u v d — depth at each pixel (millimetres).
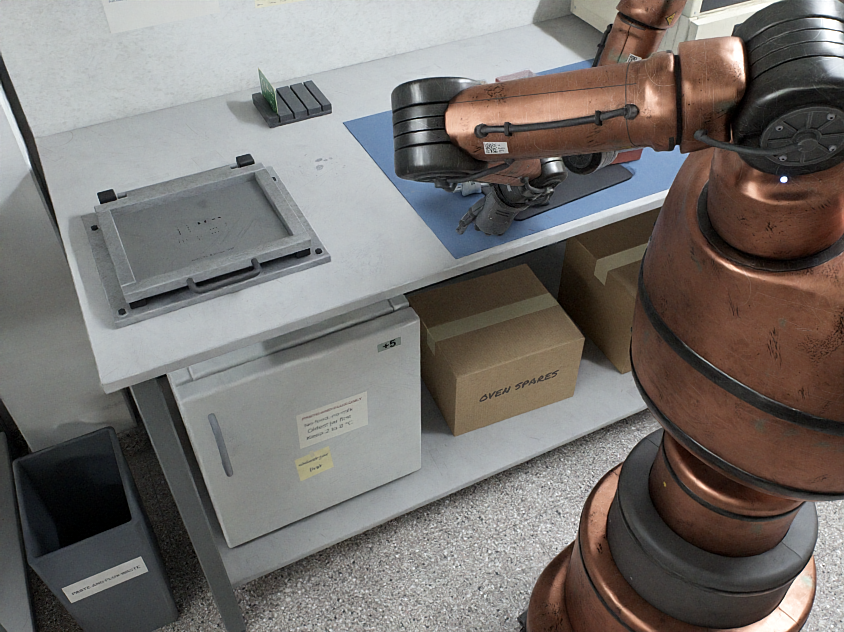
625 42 1094
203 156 1489
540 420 1992
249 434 1503
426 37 1794
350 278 1236
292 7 1608
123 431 2037
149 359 1114
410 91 751
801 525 1212
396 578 1837
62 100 1519
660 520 1219
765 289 771
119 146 1516
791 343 789
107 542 1469
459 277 2386
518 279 2045
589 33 1858
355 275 1241
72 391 1885
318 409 1548
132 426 2046
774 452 884
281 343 1469
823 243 743
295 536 1761
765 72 626
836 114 614
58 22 1429
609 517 1361
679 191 881
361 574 1845
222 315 1178
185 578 1841
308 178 1434
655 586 1239
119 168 1461
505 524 1938
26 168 1497
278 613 1779
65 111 1534
